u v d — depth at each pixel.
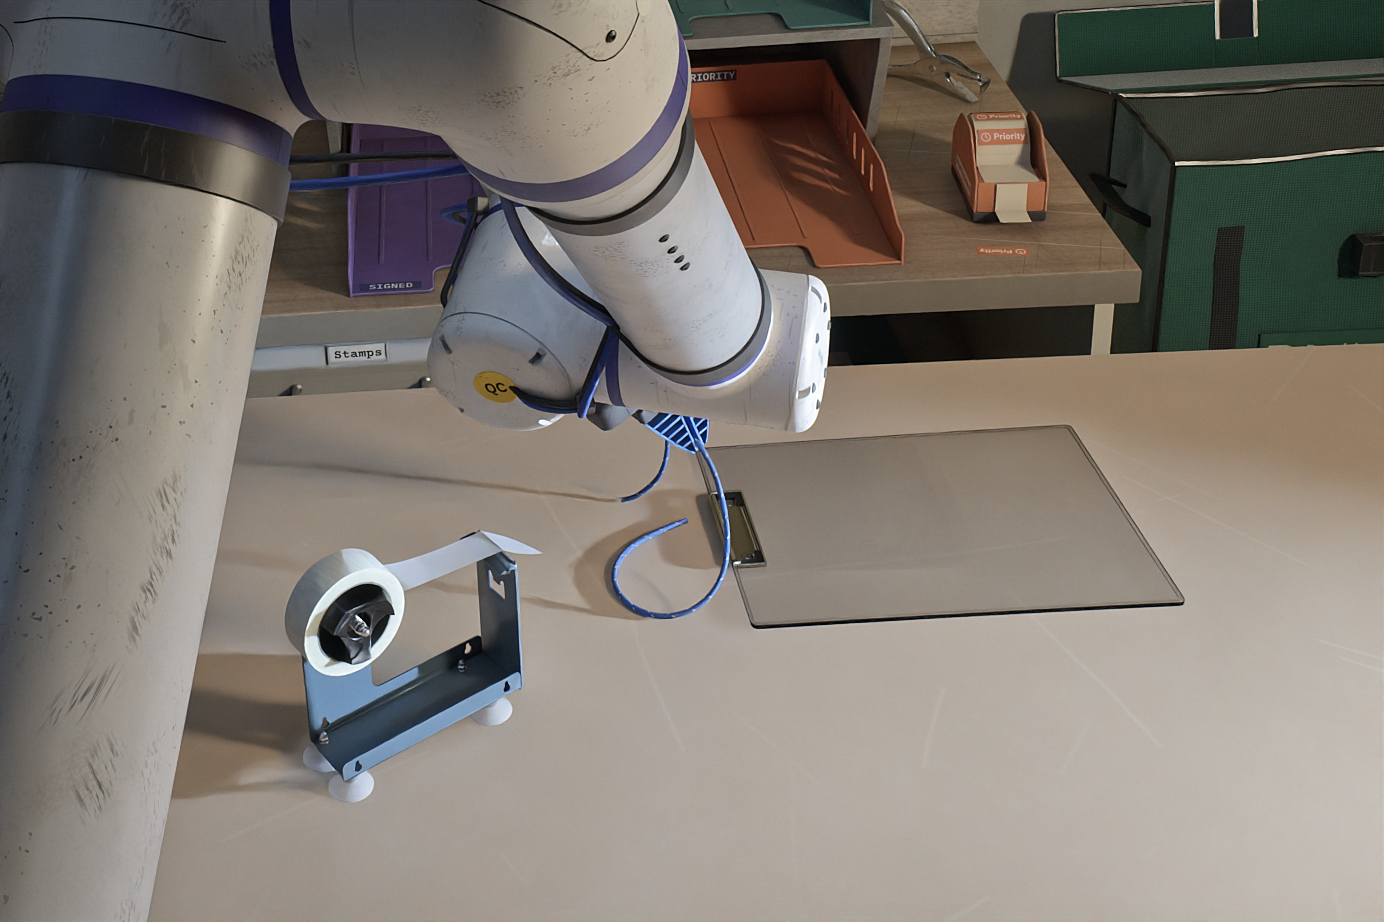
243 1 0.728
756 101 2.162
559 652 1.467
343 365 1.908
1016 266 1.843
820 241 1.900
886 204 1.897
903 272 1.845
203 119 0.733
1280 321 2.098
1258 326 2.101
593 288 1.040
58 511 0.695
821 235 1.911
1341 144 2.207
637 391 1.241
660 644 1.468
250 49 0.736
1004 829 1.295
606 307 1.082
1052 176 2.000
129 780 0.698
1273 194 2.049
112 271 0.714
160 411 0.713
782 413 1.210
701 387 1.197
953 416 1.709
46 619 0.688
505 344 1.232
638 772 1.355
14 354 0.712
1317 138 2.202
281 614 1.527
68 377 0.705
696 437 1.519
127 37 0.733
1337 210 2.054
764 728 1.385
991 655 1.440
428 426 1.744
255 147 0.749
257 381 1.916
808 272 1.856
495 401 1.271
